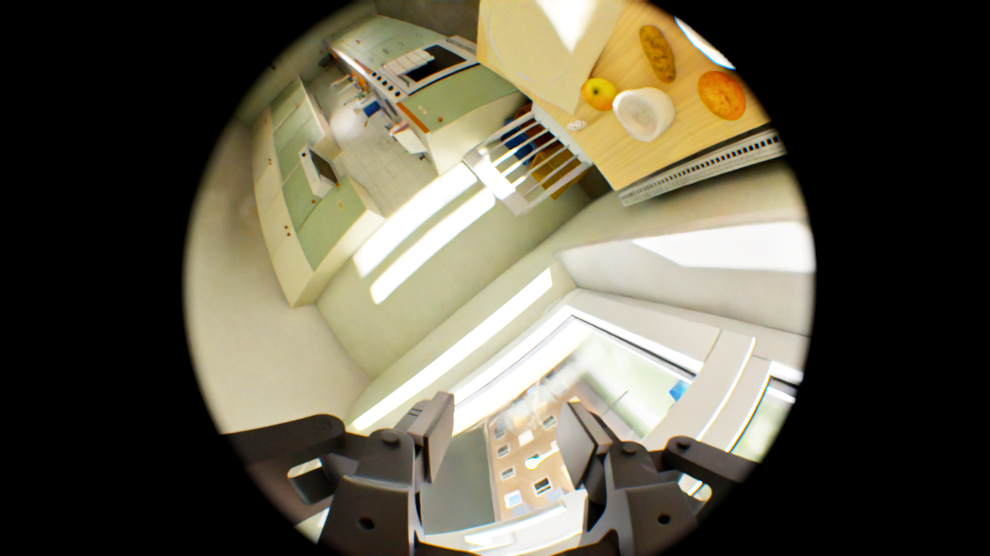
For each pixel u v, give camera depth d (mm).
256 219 915
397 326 1543
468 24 690
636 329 316
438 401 69
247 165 754
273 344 746
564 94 325
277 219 1007
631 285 410
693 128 158
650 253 293
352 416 798
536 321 725
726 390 101
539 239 1622
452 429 76
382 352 1539
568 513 116
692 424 111
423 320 1564
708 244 165
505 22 191
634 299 422
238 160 583
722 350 139
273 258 1027
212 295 319
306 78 925
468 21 655
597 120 332
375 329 1522
